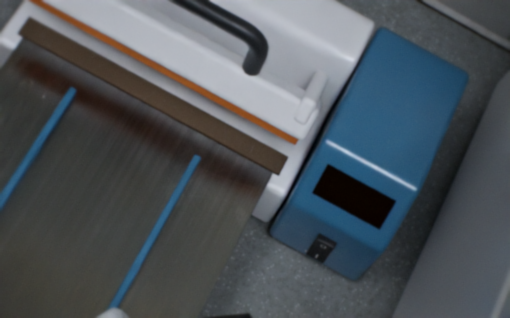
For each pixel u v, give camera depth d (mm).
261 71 813
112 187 836
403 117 856
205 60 802
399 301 901
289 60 886
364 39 877
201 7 764
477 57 1044
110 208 829
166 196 842
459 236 808
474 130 1011
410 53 881
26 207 815
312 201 848
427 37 1041
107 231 821
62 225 815
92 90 864
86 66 870
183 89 886
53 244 808
